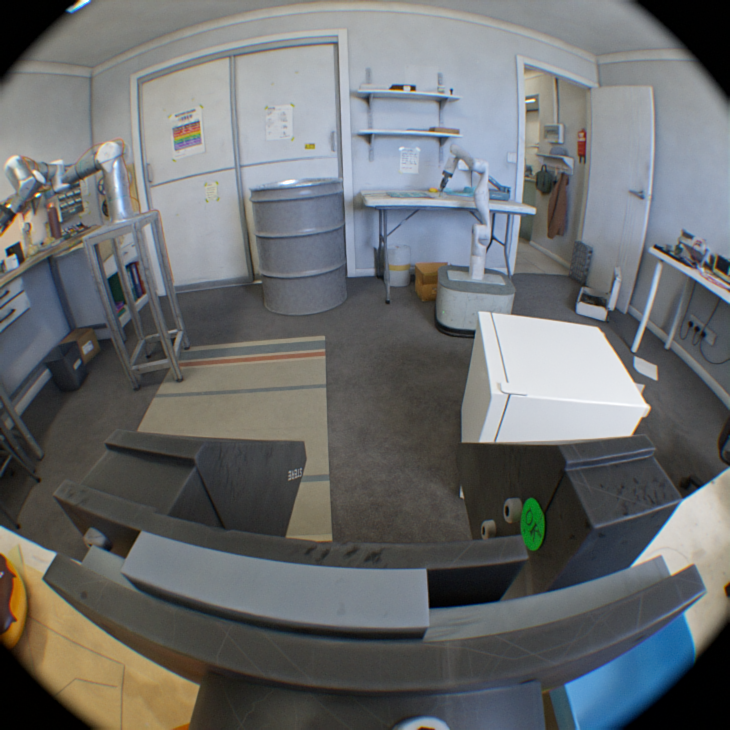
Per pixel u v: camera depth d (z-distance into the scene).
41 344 1.660
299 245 2.013
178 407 1.504
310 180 2.296
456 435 1.333
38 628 0.102
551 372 0.862
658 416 1.276
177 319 1.836
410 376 1.676
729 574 0.101
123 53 1.410
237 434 1.363
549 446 0.059
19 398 1.398
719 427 1.098
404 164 2.360
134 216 1.313
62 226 1.778
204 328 2.188
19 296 1.026
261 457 0.092
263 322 2.215
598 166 2.172
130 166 2.093
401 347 1.902
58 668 0.082
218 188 2.371
